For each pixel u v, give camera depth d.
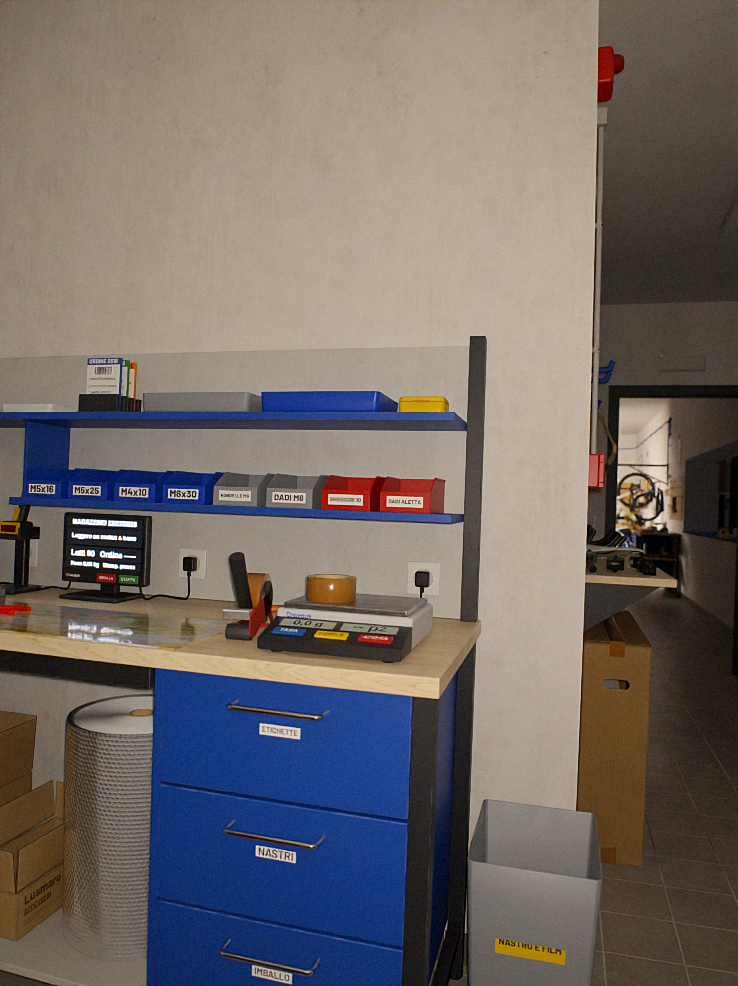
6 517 2.187
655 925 2.015
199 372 2.024
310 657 1.321
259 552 1.963
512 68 1.848
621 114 2.854
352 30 1.967
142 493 1.820
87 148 2.186
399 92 1.927
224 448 1.998
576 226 1.797
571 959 1.405
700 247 4.264
